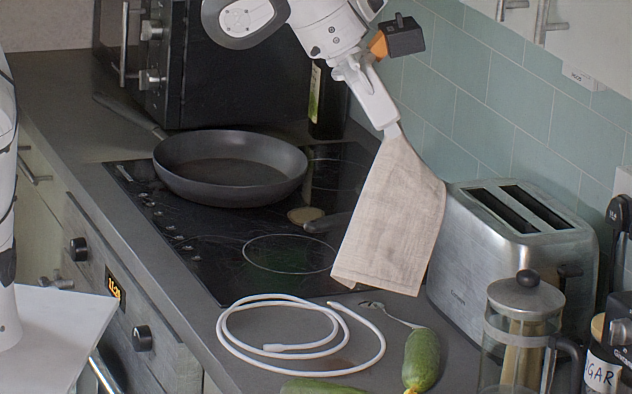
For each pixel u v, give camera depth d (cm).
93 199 293.6
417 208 225.3
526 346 220.6
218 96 325.4
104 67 360.9
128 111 313.3
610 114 257.3
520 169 282.2
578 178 266.2
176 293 261.1
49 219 334.7
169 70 320.1
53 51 368.8
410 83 316.8
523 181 262.3
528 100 278.8
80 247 296.1
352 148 323.2
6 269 232.9
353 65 212.7
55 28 368.7
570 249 241.5
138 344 266.2
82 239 297.2
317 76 324.5
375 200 224.7
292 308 258.8
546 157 274.6
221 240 279.4
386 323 256.0
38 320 244.0
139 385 274.0
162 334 262.2
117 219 286.2
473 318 248.6
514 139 283.5
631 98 197.7
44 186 336.8
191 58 320.9
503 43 285.2
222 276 266.5
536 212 255.8
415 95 315.2
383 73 326.8
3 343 234.4
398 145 224.5
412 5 314.5
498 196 255.6
